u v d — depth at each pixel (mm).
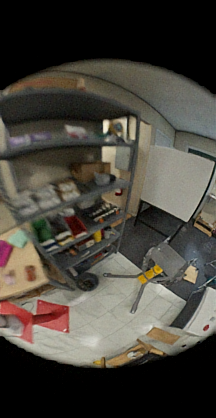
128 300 865
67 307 735
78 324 552
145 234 1830
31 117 287
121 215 924
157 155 1053
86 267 1149
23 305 573
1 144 293
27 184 606
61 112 351
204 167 675
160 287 966
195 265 1138
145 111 773
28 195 341
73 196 490
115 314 705
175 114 738
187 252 1399
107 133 458
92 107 339
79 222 757
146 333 397
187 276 998
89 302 841
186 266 567
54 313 621
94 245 1038
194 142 1350
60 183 440
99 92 371
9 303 245
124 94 466
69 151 680
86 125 602
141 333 412
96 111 405
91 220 806
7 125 221
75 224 795
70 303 798
